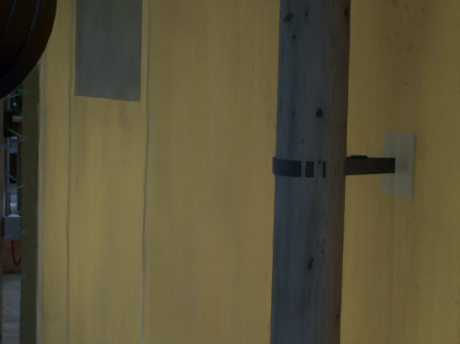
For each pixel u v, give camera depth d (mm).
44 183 4134
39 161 4199
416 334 1838
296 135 1767
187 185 2794
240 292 2498
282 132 1787
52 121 4025
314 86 1755
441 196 1767
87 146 3612
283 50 1780
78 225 3718
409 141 1850
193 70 2754
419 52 1823
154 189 3021
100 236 3491
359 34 2001
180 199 2839
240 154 2493
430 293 1799
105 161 3434
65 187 3873
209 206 2664
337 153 1778
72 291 3798
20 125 7087
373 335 1969
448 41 1745
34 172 4212
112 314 3378
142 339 3115
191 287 2776
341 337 2077
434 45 1782
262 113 2383
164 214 2949
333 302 1800
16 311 5810
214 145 2633
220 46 2593
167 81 2921
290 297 1790
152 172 3036
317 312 1785
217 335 2621
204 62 2688
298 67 1759
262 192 2387
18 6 362
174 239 2882
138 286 3145
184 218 2817
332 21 1753
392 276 1908
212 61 2641
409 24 1849
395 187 1890
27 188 4226
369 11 1968
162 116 2957
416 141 1835
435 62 1780
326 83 1757
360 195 2003
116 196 3328
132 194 3182
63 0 3873
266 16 2357
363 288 2000
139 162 3129
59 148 3934
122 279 3276
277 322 1811
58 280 3964
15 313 5761
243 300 2483
